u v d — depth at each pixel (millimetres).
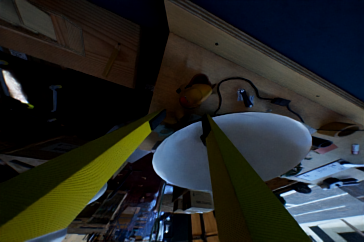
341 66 165
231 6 130
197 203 1105
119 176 2221
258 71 236
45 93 1033
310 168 557
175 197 1511
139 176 2233
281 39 152
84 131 1370
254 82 263
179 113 271
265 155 205
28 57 622
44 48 253
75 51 238
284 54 179
